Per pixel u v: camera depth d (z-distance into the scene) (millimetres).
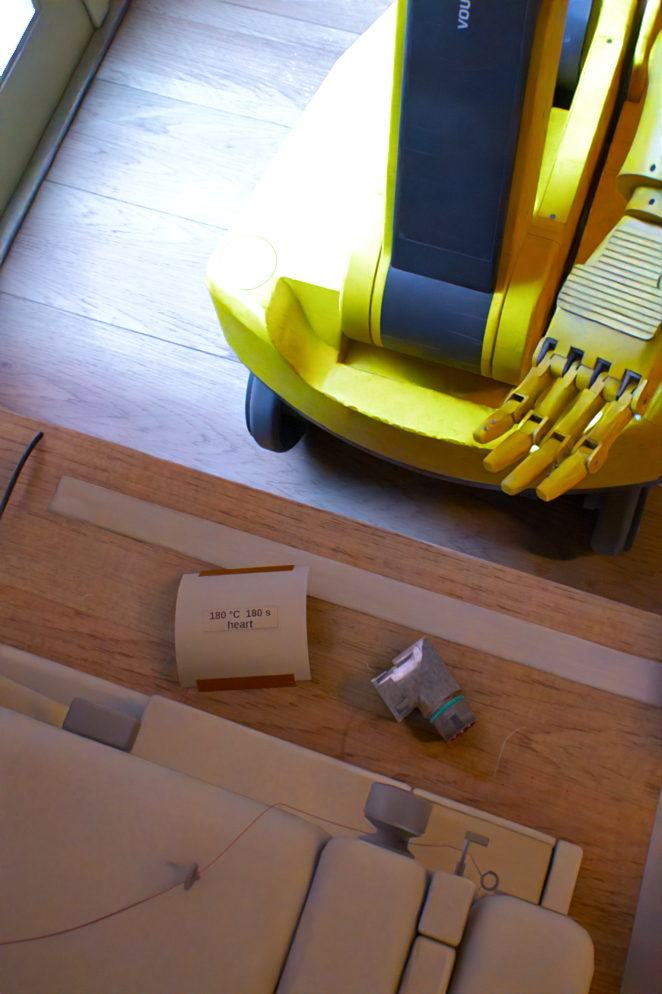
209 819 372
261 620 670
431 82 947
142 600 703
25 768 381
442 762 656
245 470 1530
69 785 378
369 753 661
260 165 1699
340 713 670
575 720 658
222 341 1601
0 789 379
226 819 372
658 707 657
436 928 354
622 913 621
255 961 355
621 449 1152
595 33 1188
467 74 932
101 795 376
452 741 653
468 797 648
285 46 1772
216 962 355
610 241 651
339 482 1514
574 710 660
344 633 686
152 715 592
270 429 1400
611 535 1321
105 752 389
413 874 361
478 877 552
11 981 358
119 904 363
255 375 1349
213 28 1795
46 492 734
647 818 636
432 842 559
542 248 1081
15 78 1634
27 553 720
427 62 936
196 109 1743
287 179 1234
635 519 1308
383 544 704
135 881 365
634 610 678
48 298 1647
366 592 694
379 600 691
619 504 1297
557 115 1282
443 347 1117
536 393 661
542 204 1122
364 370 1234
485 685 669
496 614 683
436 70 939
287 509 717
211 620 672
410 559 699
